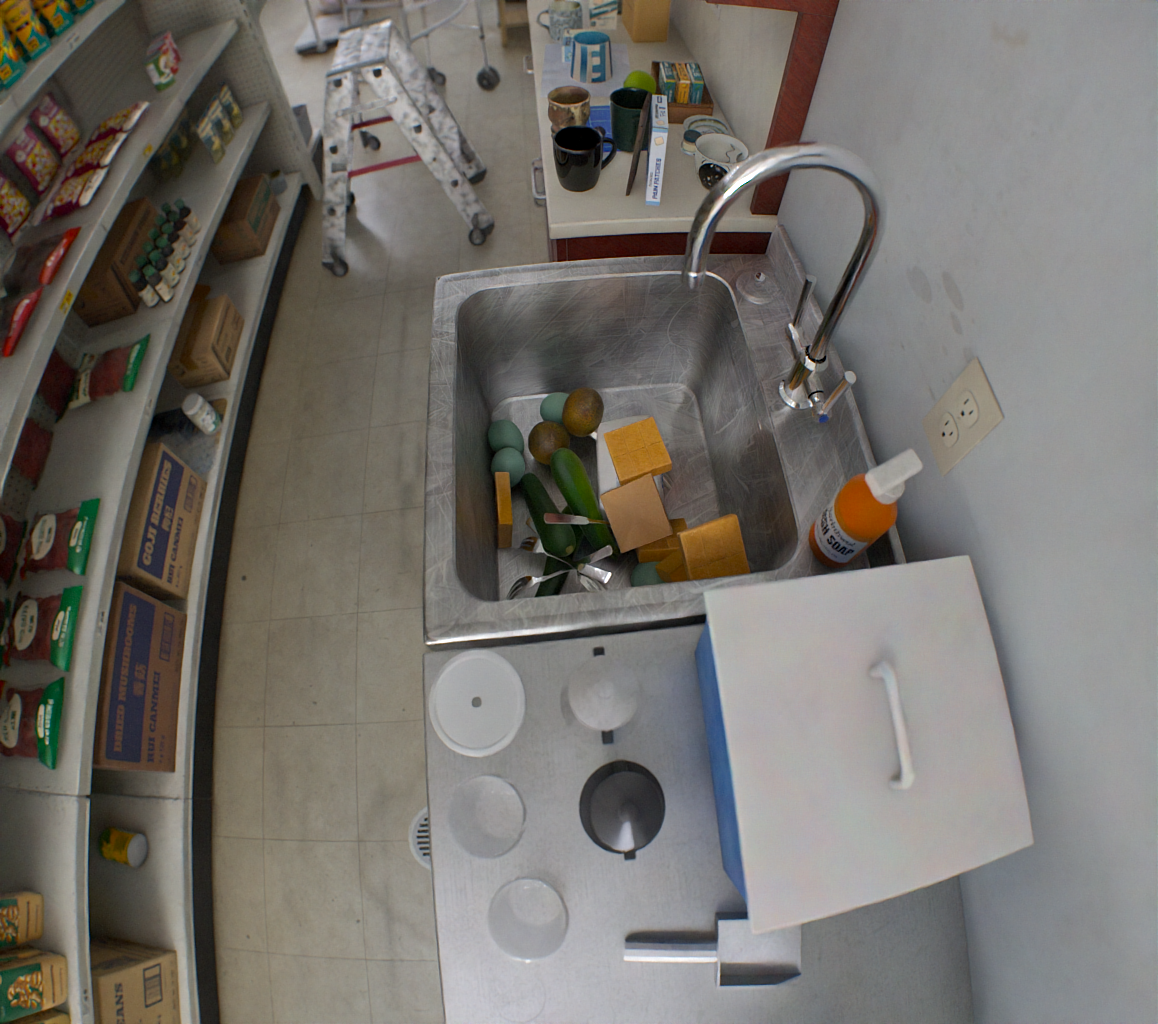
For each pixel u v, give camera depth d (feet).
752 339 2.491
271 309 6.325
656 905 1.682
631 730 1.887
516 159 7.585
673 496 3.150
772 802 1.306
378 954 3.954
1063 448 1.208
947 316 1.628
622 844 1.567
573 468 2.709
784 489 2.249
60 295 2.855
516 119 8.056
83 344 4.214
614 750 1.875
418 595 5.116
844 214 2.163
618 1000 1.563
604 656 1.780
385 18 4.965
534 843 1.760
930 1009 1.488
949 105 1.356
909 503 2.015
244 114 5.633
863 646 1.449
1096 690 1.124
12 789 2.723
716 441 3.092
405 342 6.228
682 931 1.647
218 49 4.452
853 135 1.945
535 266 2.658
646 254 3.066
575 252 3.007
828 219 2.311
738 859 1.444
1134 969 0.868
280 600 5.089
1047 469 1.278
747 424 2.600
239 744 4.571
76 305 3.977
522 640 2.083
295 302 6.552
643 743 1.883
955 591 1.503
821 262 2.459
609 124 3.170
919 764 1.325
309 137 7.101
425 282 6.594
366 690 4.788
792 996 1.548
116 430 3.793
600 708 1.711
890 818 1.278
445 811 1.795
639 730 1.899
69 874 2.554
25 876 2.507
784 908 1.208
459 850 1.748
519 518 3.103
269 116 6.037
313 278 6.708
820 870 1.239
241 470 5.580
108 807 3.752
